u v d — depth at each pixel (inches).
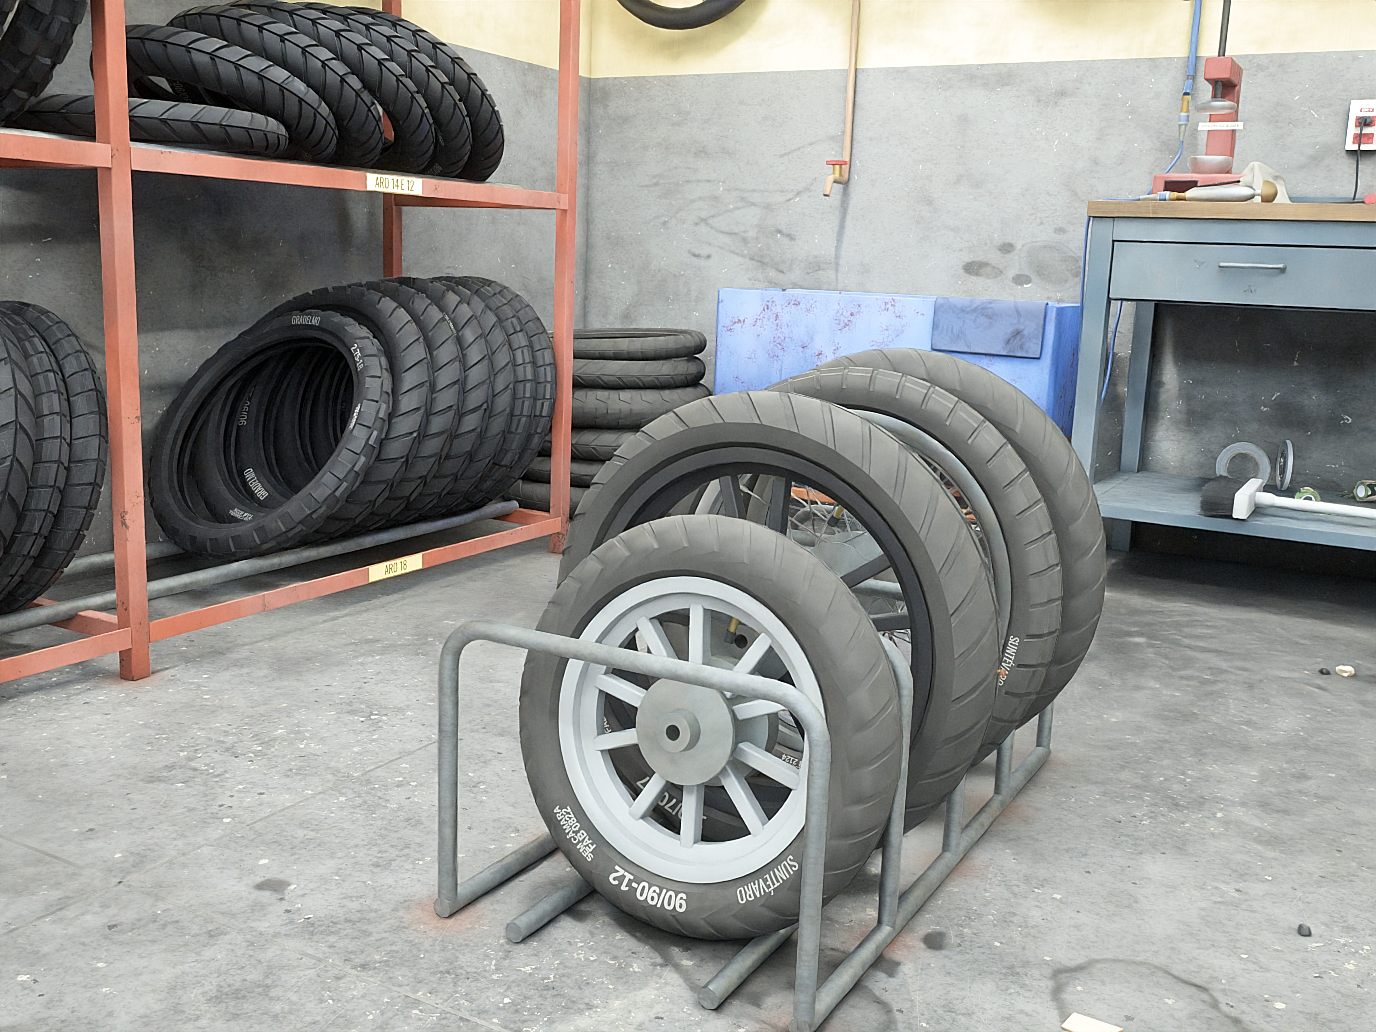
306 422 125.59
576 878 60.70
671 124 164.31
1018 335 128.17
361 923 57.67
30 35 76.87
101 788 70.67
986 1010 52.85
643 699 57.34
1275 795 76.23
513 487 150.73
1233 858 67.68
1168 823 71.71
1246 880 65.25
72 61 106.48
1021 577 66.21
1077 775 78.06
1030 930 59.42
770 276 160.74
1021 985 54.81
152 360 116.69
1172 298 114.56
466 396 114.81
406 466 108.81
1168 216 113.31
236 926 56.97
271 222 126.45
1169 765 80.26
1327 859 68.01
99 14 80.14
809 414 59.31
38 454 81.11
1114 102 138.61
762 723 57.34
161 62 92.89
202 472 114.55
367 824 67.58
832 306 137.56
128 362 84.37
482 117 114.29
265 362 119.43
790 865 53.72
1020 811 72.51
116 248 82.58
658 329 162.22
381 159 114.63
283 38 98.16
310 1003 51.44
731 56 159.05
